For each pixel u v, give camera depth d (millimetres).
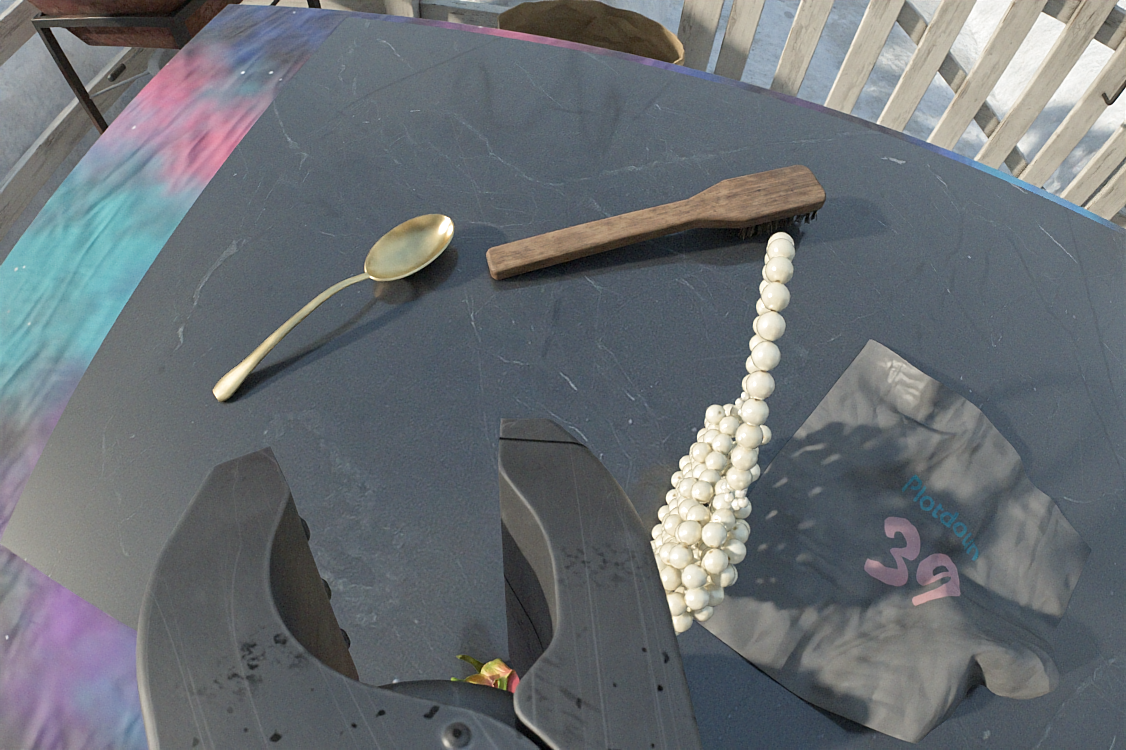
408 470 415
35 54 1229
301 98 598
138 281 484
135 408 425
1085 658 353
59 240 506
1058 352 487
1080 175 1165
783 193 500
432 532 396
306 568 115
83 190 538
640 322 479
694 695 352
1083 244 561
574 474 118
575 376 454
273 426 425
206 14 948
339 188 535
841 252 524
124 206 527
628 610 85
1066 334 498
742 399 349
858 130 612
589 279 496
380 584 377
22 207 1159
